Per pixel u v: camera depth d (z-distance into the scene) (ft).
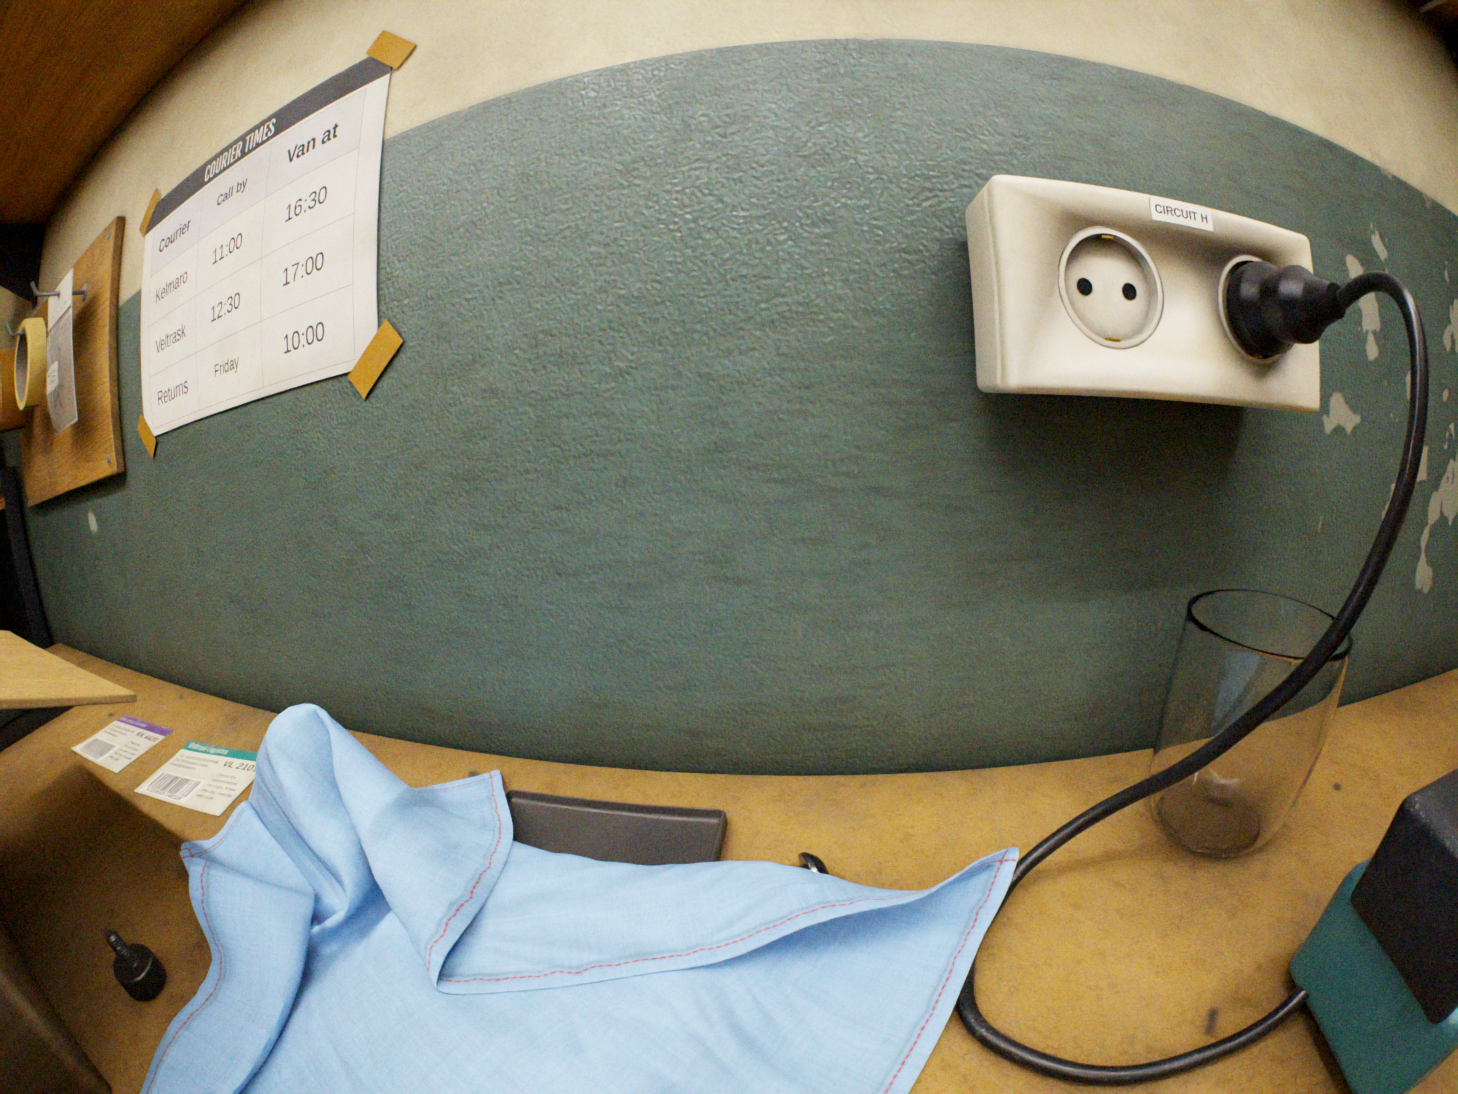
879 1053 0.415
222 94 0.715
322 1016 0.367
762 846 0.755
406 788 0.661
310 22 0.662
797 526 0.828
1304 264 0.468
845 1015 0.468
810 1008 0.480
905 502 0.800
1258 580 0.747
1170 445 0.723
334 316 0.825
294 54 0.687
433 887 0.540
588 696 0.943
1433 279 0.506
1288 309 0.412
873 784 0.874
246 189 0.774
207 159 0.764
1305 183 0.549
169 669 1.170
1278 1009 0.265
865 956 0.545
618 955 0.509
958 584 0.819
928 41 0.615
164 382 0.916
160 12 0.444
